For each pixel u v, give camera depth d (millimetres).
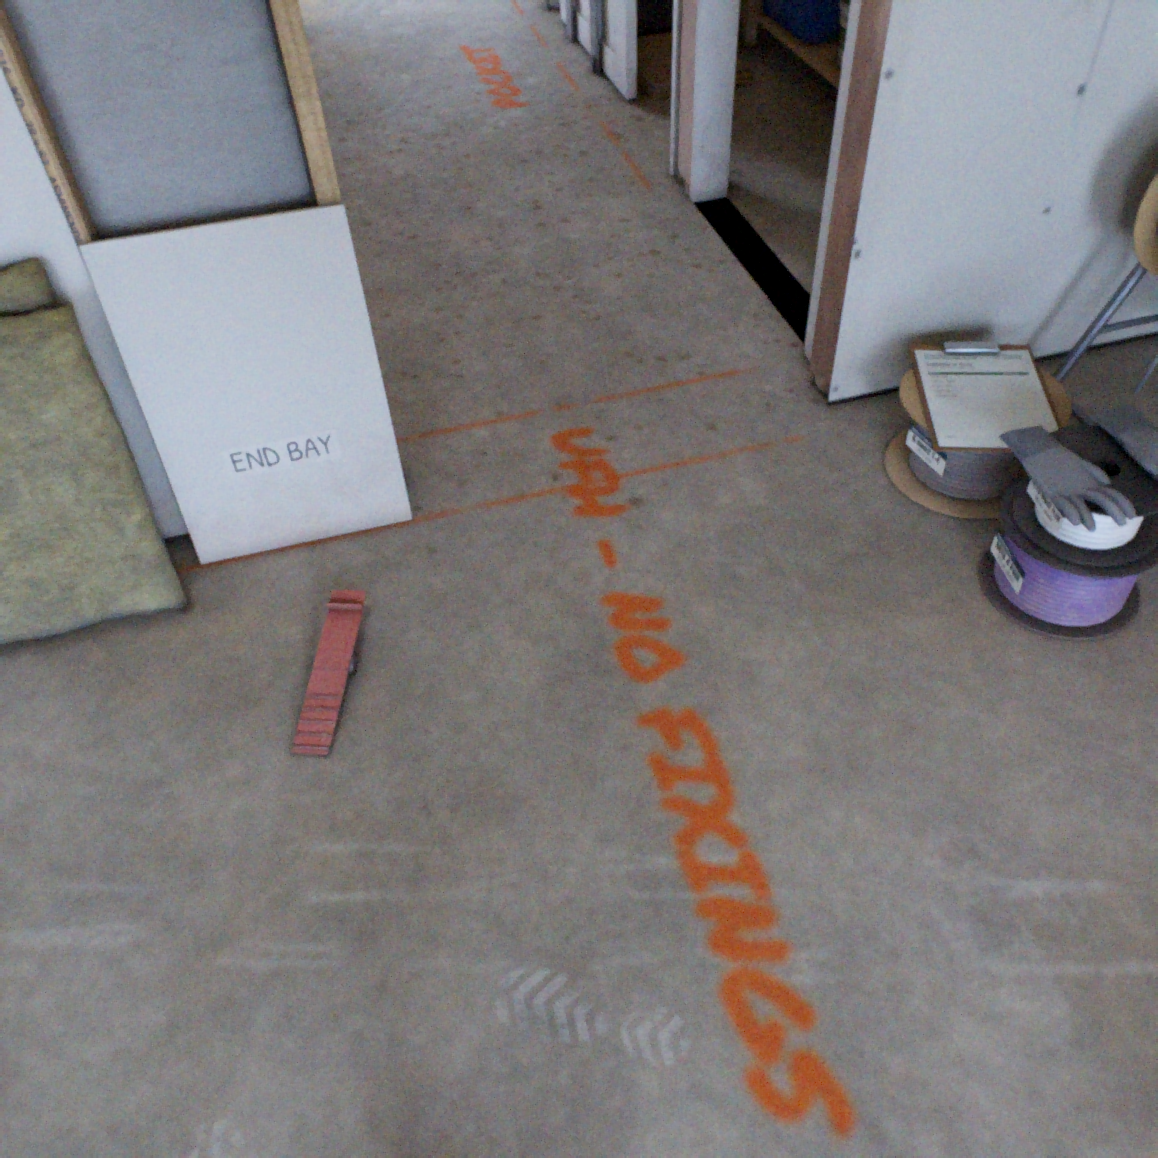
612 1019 1326
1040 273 2110
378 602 1858
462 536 1970
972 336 2177
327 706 1675
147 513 1741
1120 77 1854
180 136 1582
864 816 1513
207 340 1708
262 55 1537
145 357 1699
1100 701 1638
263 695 1721
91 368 1595
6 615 1769
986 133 1857
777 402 2219
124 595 1810
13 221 1531
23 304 1563
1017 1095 1245
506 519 1998
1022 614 1763
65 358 1569
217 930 1435
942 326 2136
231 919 1445
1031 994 1326
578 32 3730
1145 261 1914
